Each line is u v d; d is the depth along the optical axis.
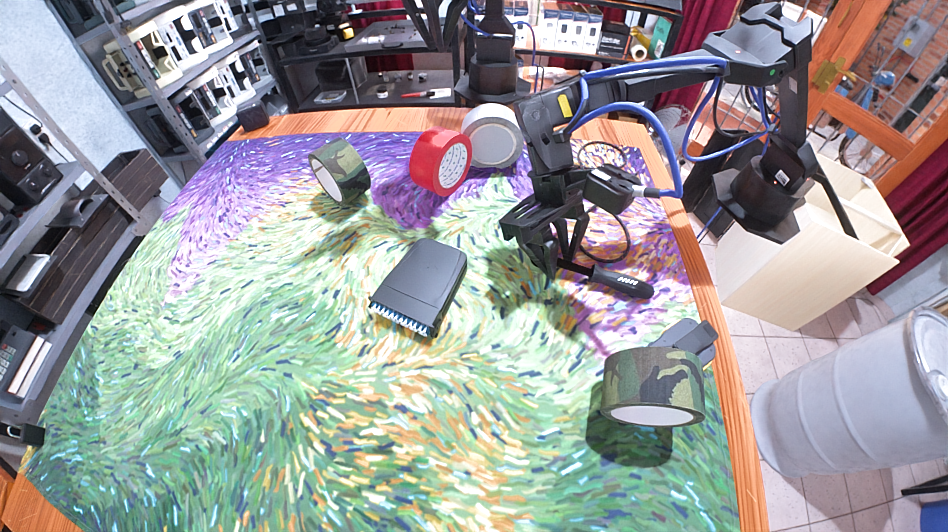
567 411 0.339
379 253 0.471
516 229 0.337
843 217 0.903
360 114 0.726
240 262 0.469
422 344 0.387
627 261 0.455
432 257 0.422
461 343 0.389
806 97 0.301
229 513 0.269
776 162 0.451
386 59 2.099
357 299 0.427
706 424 0.318
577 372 0.364
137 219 0.985
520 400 0.347
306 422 0.333
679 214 0.514
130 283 0.450
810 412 0.794
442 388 0.357
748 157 1.262
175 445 0.305
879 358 0.592
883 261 0.796
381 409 0.344
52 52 0.643
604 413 0.307
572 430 0.327
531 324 0.402
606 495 0.286
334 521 0.274
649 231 0.489
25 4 0.485
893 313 1.241
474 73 0.719
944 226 0.841
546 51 1.443
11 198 0.580
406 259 0.421
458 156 0.529
